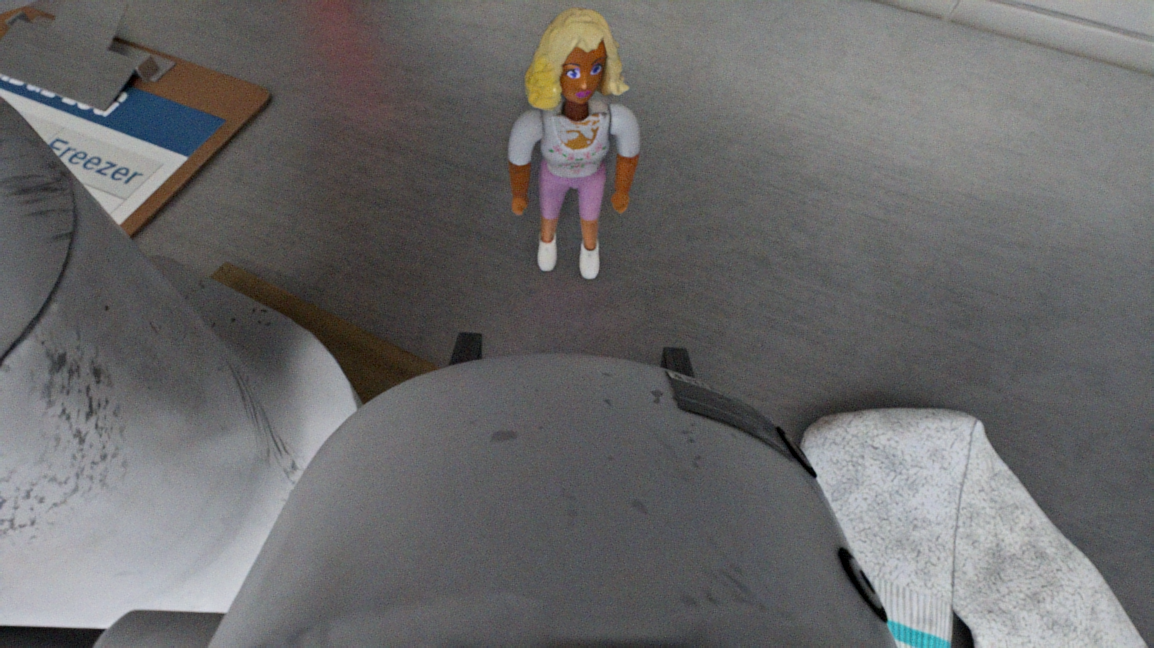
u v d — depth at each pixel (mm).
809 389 307
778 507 70
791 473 79
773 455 80
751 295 333
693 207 361
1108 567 272
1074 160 397
